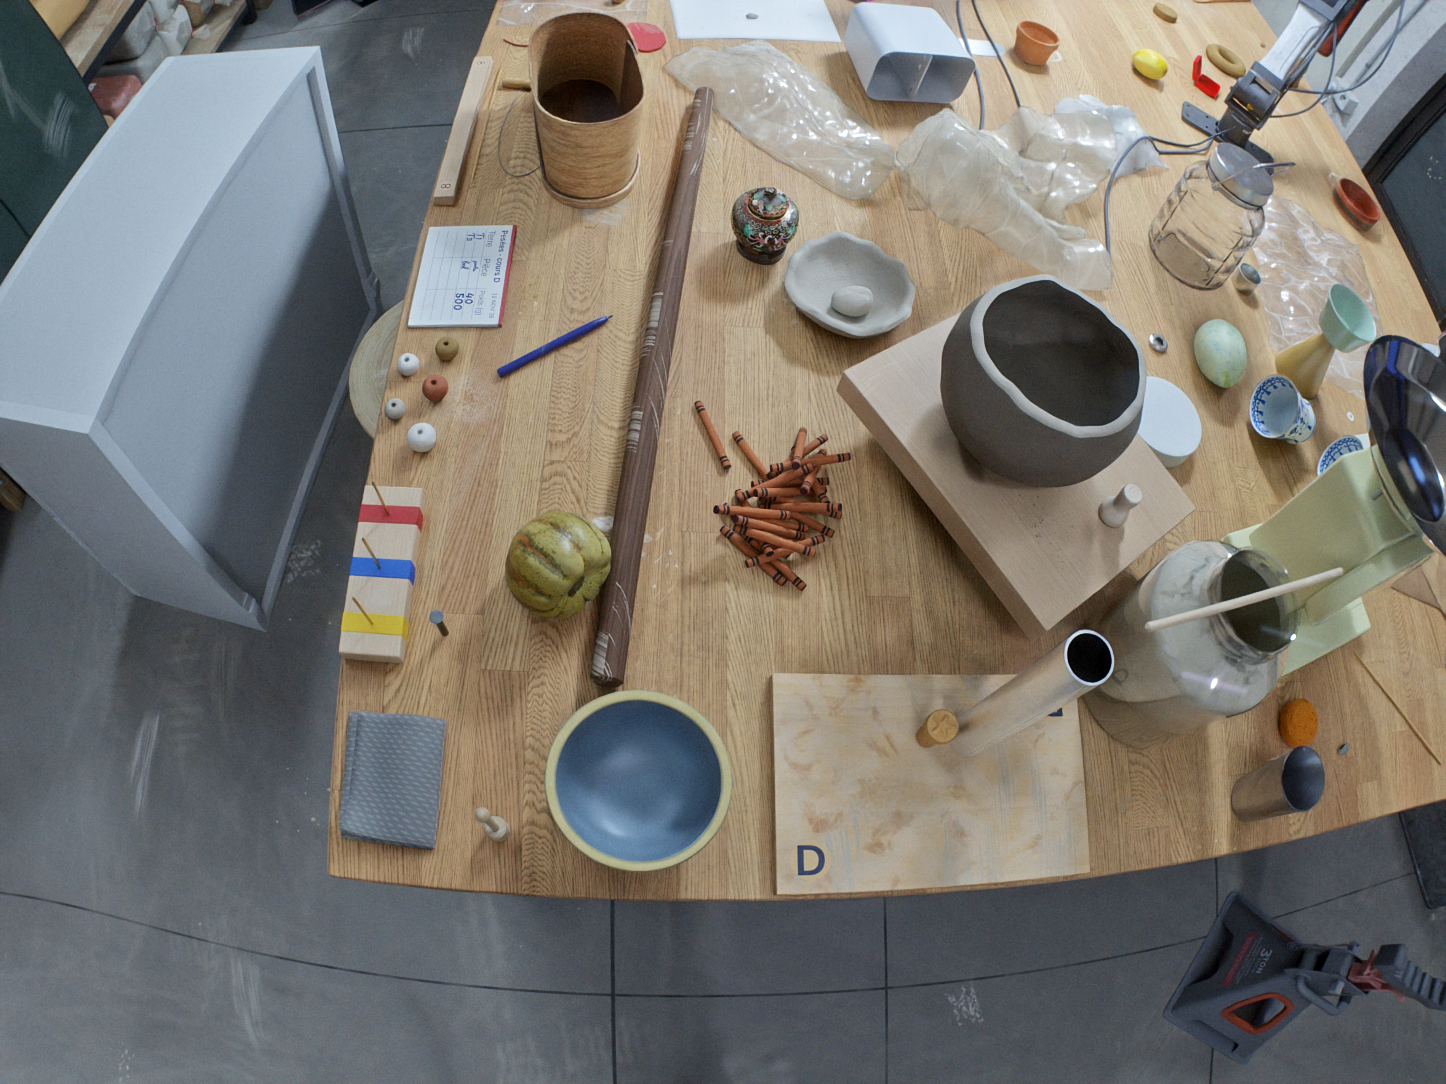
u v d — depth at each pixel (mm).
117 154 1084
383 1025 1346
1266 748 887
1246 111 1264
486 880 753
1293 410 1047
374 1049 1323
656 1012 1428
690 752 792
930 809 807
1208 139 1288
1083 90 1302
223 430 1323
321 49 2268
